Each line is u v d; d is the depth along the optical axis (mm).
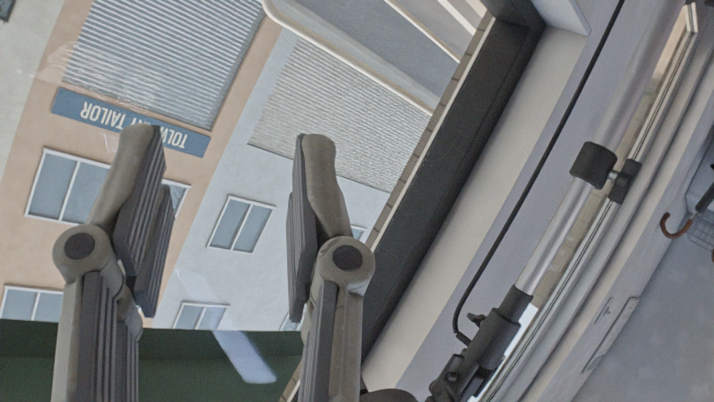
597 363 2259
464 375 413
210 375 1994
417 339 718
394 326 752
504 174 682
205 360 2036
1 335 1356
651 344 2206
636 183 1520
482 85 692
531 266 405
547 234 402
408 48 6234
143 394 1693
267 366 2272
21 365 1416
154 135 139
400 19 4844
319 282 124
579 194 390
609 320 1913
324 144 150
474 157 707
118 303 130
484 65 697
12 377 1365
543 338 1629
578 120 725
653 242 1811
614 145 379
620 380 2268
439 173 712
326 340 107
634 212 1548
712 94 1458
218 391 1960
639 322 2276
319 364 103
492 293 805
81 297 101
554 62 660
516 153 675
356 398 105
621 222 1531
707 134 1709
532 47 679
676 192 1705
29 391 1376
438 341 750
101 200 120
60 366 93
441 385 418
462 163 693
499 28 691
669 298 2198
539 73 674
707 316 2048
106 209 118
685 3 367
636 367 2229
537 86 673
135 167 129
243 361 2190
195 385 1900
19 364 1413
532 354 1641
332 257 122
